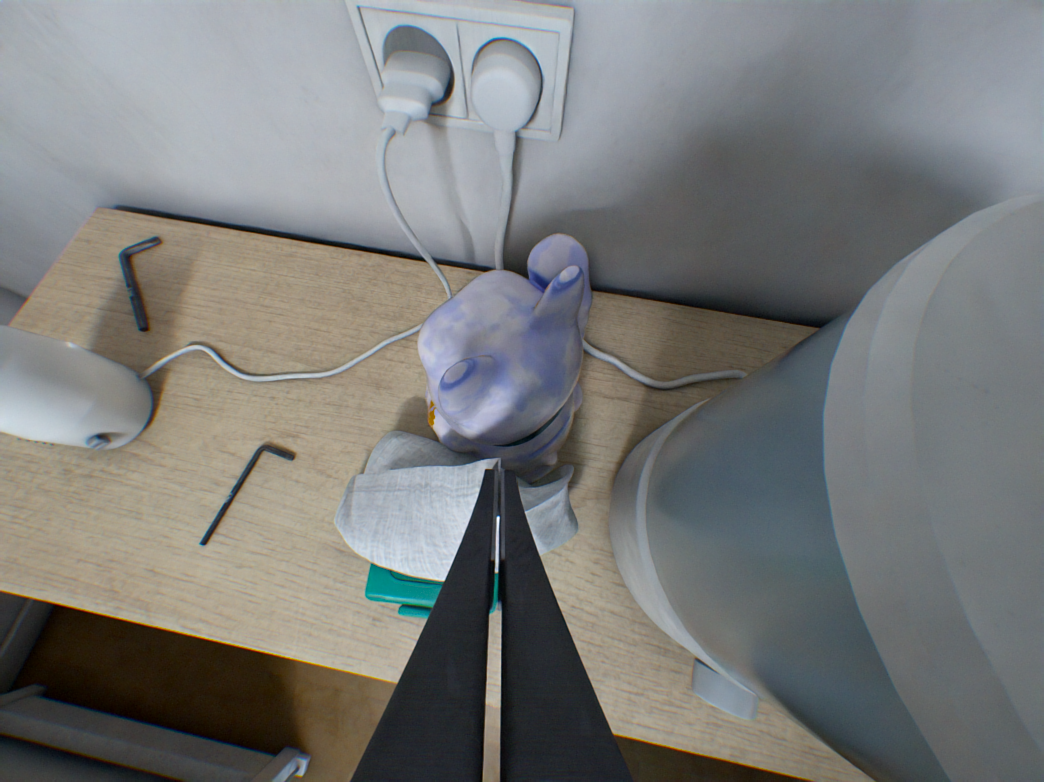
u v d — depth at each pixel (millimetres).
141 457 307
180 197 381
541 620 78
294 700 871
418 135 266
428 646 71
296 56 232
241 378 329
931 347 77
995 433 69
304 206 358
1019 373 73
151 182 368
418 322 351
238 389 328
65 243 524
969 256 84
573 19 186
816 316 364
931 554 65
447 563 192
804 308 357
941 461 69
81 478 301
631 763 838
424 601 220
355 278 367
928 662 63
